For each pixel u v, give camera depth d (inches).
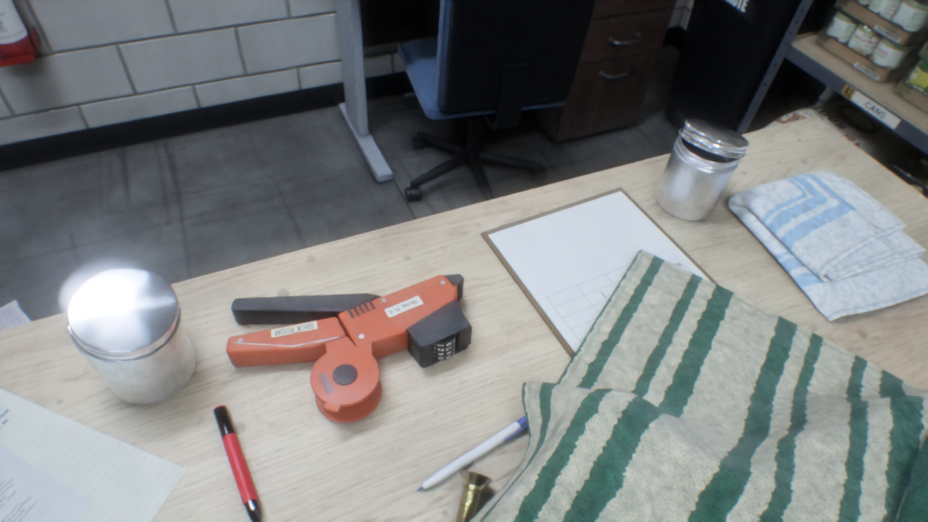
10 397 21.51
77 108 80.03
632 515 16.09
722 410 22.57
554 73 64.89
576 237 29.21
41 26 70.91
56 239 73.19
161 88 82.93
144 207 78.07
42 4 69.28
